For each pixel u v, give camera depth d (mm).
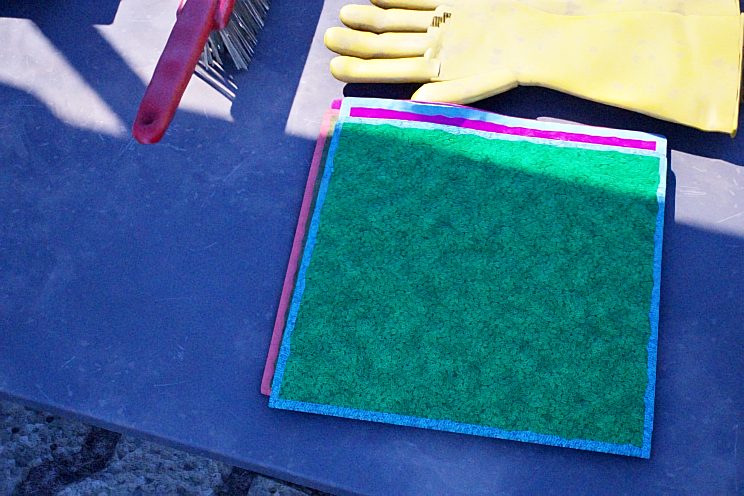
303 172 906
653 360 802
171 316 842
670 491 763
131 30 988
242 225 882
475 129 912
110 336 835
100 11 1001
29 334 838
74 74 965
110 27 991
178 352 827
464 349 810
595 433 777
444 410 788
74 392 813
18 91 957
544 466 775
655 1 973
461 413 787
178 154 918
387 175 889
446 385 796
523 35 944
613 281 835
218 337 832
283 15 992
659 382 804
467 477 772
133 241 877
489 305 828
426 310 827
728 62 923
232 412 802
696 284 844
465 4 963
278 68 962
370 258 851
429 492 768
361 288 838
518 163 892
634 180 881
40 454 1034
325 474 776
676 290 842
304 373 804
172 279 859
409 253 852
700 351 816
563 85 918
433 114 909
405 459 780
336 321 825
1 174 913
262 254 868
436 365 804
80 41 984
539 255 848
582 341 811
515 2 967
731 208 878
